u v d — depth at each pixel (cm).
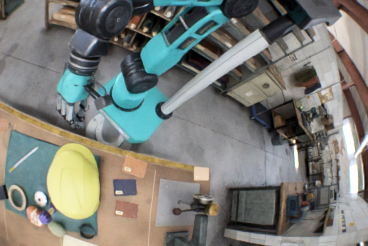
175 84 201.6
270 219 139.0
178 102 58.2
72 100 19.1
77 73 18.0
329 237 65.5
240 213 177.7
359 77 172.4
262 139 304.9
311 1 13.7
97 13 12.6
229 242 175.5
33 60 87.8
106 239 41.1
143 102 65.4
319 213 160.7
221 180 200.8
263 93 230.2
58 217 32.6
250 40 30.4
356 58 153.6
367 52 91.9
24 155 30.5
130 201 53.4
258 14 115.2
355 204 114.2
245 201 179.8
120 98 52.5
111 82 58.3
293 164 410.1
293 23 21.8
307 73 205.4
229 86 246.1
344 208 123.5
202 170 79.3
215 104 239.3
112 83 58.5
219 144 218.3
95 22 13.3
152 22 137.2
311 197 147.0
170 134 174.9
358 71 171.7
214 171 198.0
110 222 45.2
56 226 27.9
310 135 334.0
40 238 22.6
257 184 251.3
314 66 194.8
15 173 25.2
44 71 97.9
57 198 26.7
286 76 239.1
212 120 224.0
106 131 94.4
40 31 91.6
